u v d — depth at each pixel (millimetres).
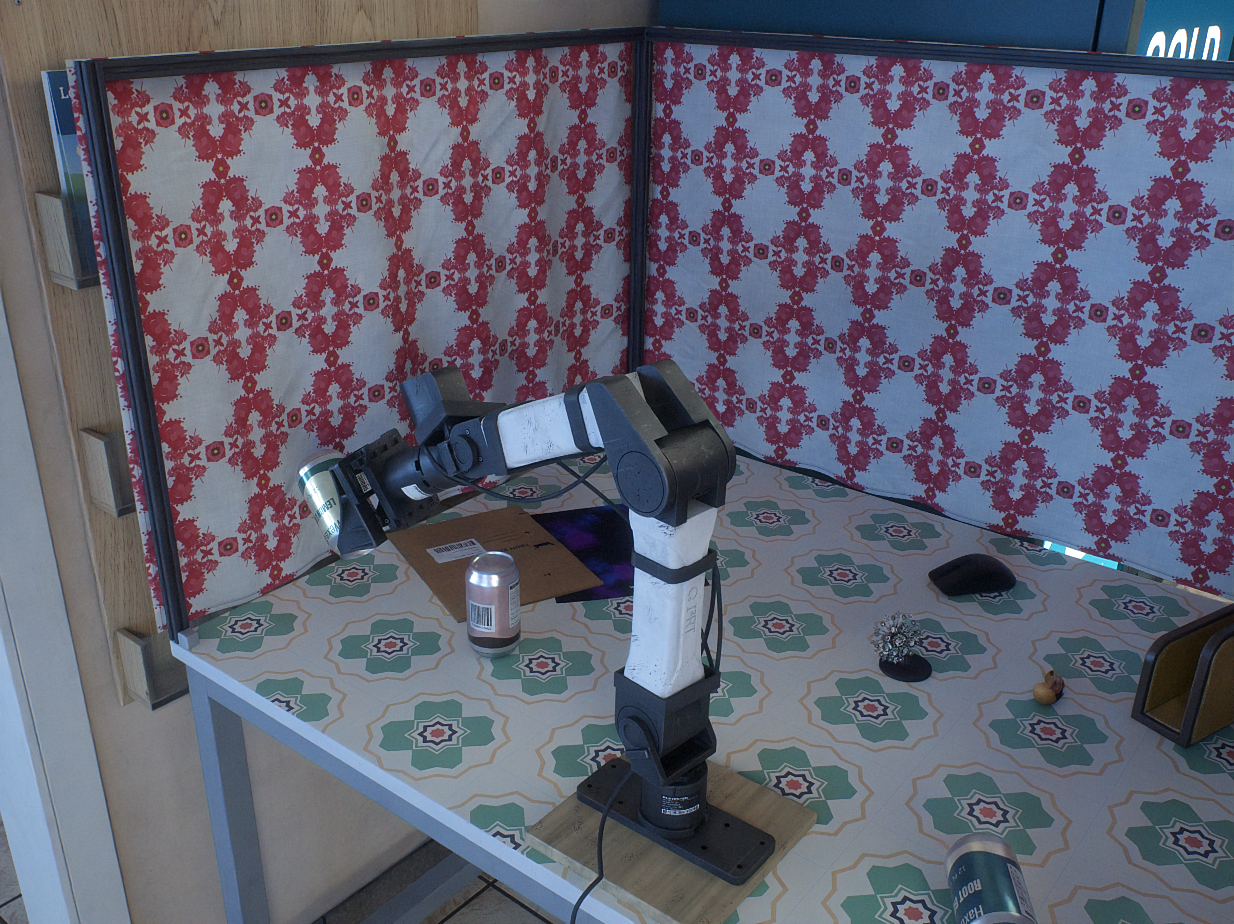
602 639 1472
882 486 1872
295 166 1438
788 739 1289
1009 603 1568
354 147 1493
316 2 1522
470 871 2028
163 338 1350
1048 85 1536
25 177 1297
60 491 1449
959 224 1663
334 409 1599
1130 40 1532
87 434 1415
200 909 1820
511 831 1148
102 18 1315
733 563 1661
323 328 1543
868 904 1066
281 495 1554
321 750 1323
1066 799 1203
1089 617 1537
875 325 1792
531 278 1840
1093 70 1454
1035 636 1492
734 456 1002
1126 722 1326
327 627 1489
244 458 1485
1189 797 1208
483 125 1680
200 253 1363
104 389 1440
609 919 1064
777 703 1351
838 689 1379
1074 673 1416
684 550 998
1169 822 1172
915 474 1845
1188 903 1071
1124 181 1505
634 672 1073
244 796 1558
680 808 1097
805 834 1150
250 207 1408
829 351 1877
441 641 1463
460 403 1194
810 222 1824
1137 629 1511
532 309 1864
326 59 1389
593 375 2069
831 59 1712
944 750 1275
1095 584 1619
